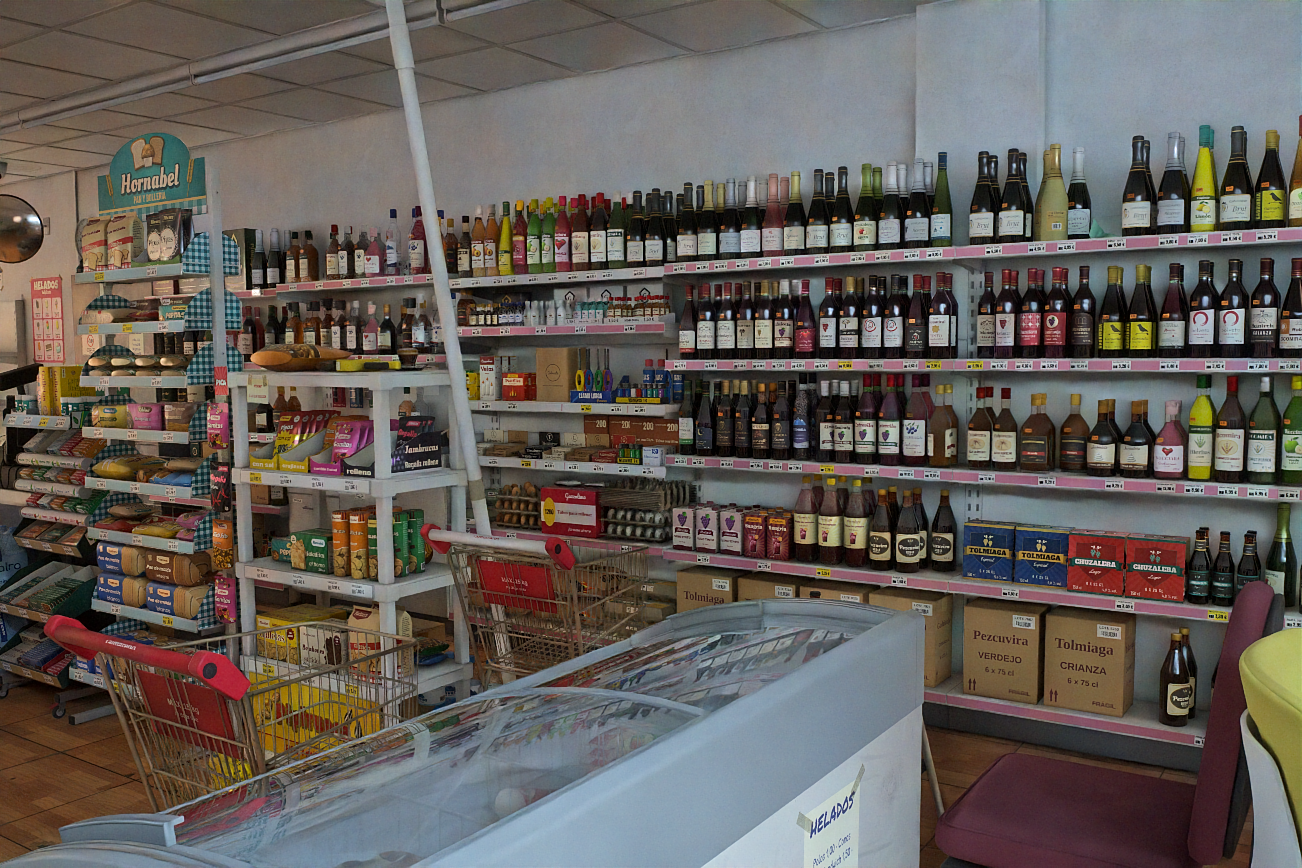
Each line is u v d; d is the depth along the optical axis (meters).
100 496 4.191
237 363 3.784
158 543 3.775
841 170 4.029
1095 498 3.799
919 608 3.944
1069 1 3.875
